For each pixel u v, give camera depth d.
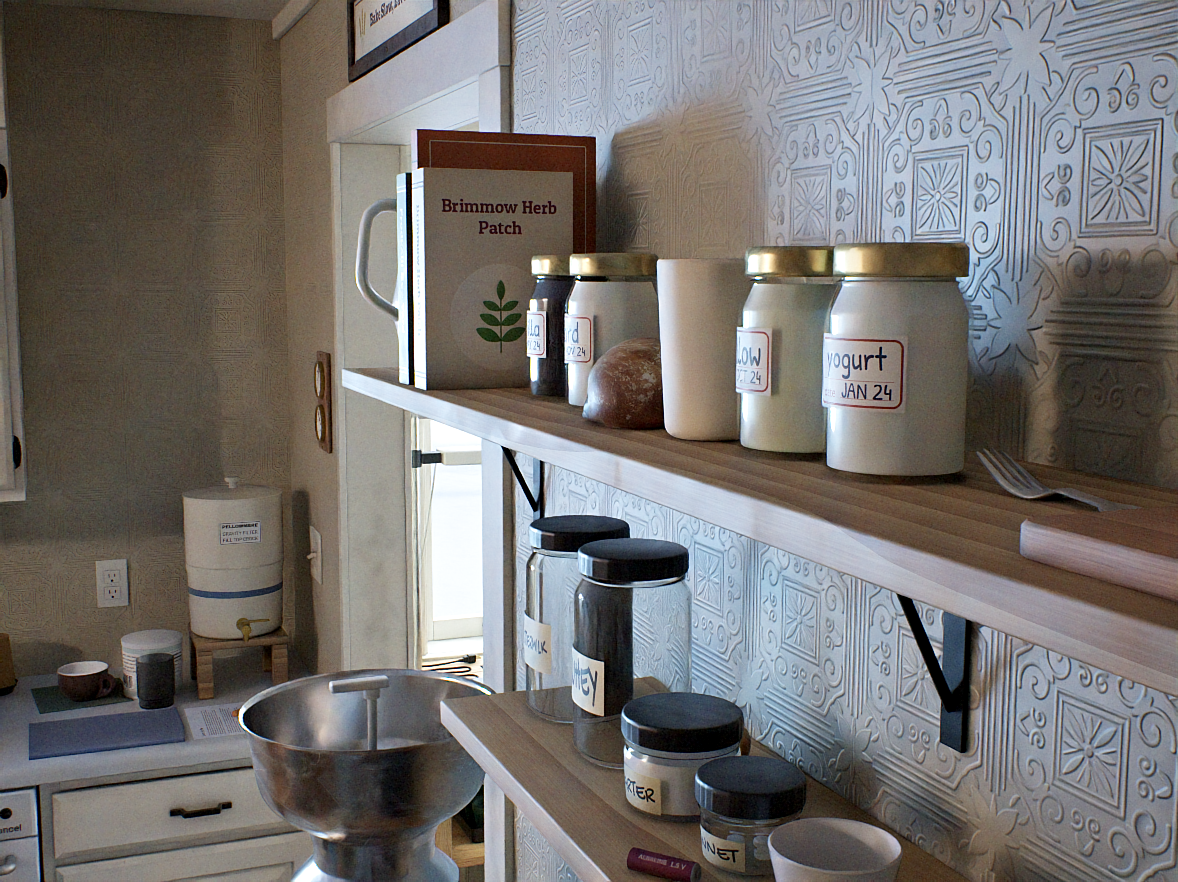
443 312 1.292
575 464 0.899
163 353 3.182
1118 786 0.754
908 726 0.939
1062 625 0.469
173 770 2.702
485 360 1.313
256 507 2.968
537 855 1.700
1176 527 0.513
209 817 2.719
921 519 0.613
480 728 1.171
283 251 3.258
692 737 0.956
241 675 3.165
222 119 3.169
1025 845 0.830
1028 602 0.485
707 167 1.183
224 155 3.181
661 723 0.968
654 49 1.273
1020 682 0.827
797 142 1.041
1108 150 0.739
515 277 1.314
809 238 1.031
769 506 0.658
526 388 1.321
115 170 3.096
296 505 3.276
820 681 1.046
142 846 2.684
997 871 0.856
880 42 0.934
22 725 2.809
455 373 1.303
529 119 1.605
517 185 1.304
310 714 1.560
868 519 0.613
